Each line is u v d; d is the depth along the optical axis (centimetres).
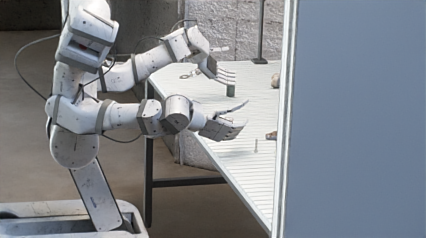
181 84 400.7
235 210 471.0
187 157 525.2
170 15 532.2
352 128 195.6
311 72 190.1
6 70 694.8
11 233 355.2
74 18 304.6
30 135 564.3
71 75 313.8
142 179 505.2
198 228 449.8
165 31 546.7
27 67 704.3
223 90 395.1
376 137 197.5
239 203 479.4
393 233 204.9
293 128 192.6
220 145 331.9
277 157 192.9
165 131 317.2
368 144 197.5
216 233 445.2
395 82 194.9
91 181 343.5
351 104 194.0
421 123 198.9
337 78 191.7
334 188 198.6
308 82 190.5
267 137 338.3
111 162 527.1
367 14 189.3
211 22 498.7
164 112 314.0
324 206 199.2
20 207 367.0
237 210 471.1
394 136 198.3
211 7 496.3
